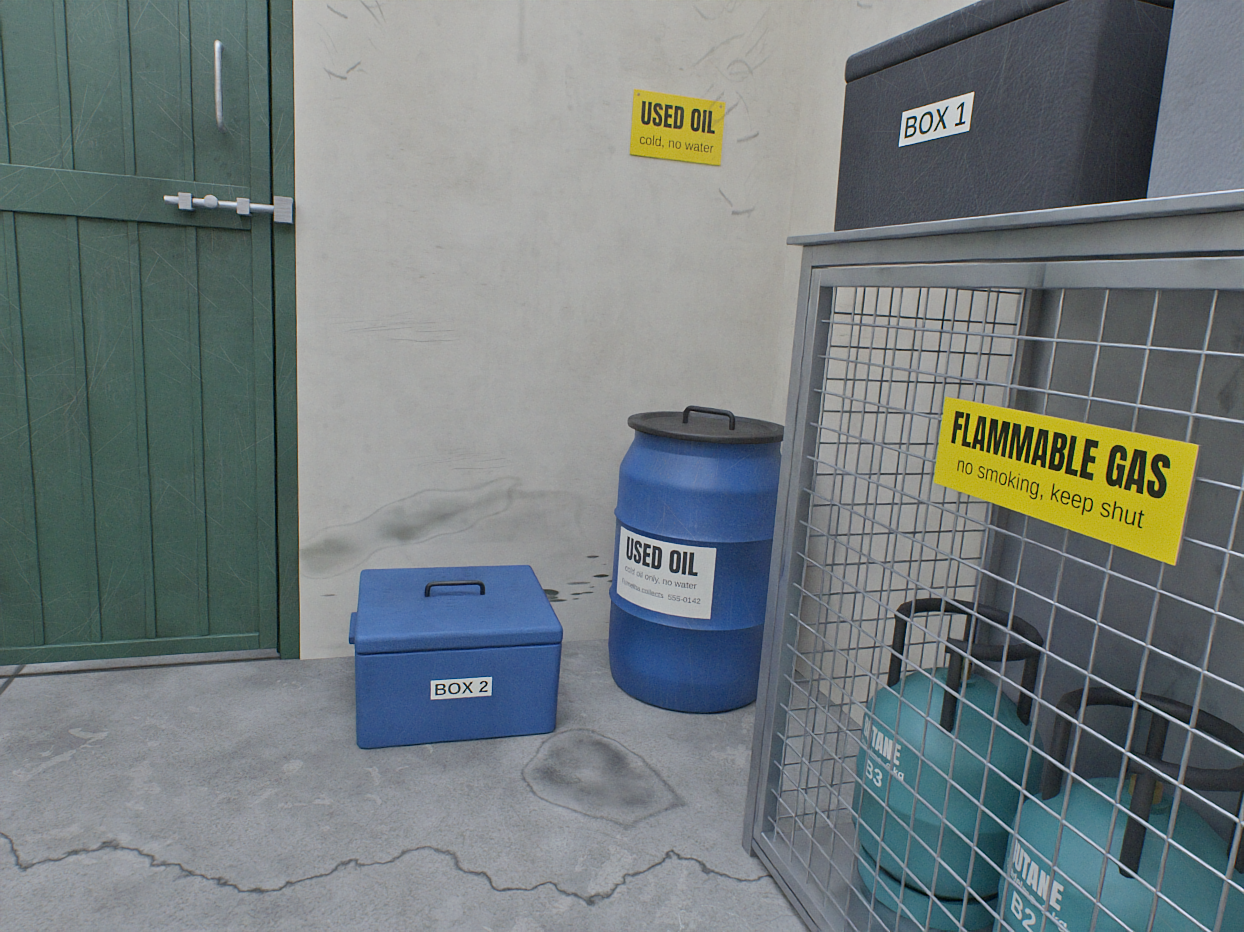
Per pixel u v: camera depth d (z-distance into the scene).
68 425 1.764
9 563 1.782
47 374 1.734
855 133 1.106
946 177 0.948
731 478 1.755
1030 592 0.825
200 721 1.694
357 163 1.819
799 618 1.252
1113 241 0.724
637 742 1.722
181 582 1.896
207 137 1.737
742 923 1.235
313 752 1.609
